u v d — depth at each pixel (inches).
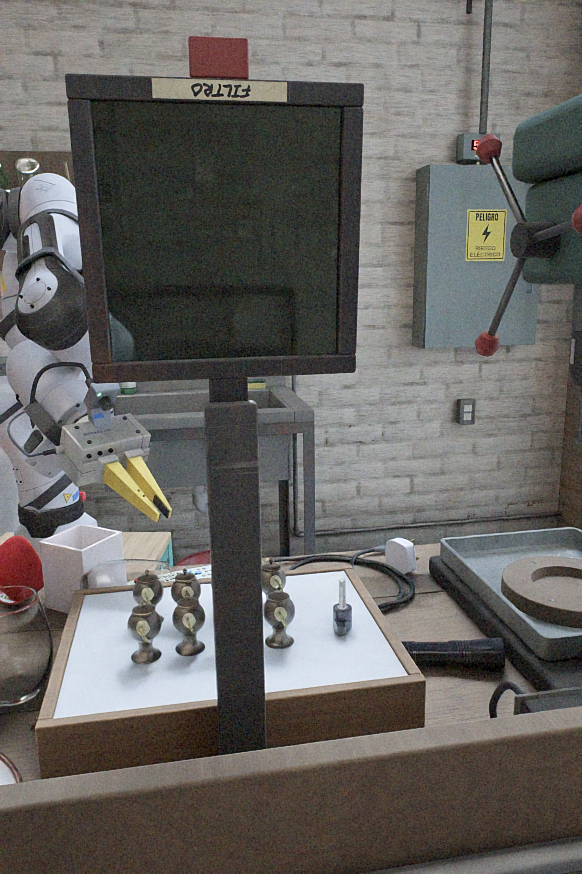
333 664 25.23
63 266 35.72
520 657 30.42
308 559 42.97
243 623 21.43
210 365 19.83
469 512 124.35
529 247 29.45
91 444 32.57
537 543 41.37
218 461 20.12
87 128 17.39
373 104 105.35
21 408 47.69
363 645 26.50
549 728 16.81
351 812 16.14
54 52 96.28
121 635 27.56
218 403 20.10
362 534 121.46
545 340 119.56
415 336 113.14
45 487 49.27
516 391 120.43
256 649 21.71
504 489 124.51
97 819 14.96
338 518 119.90
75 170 17.64
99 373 19.33
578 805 17.36
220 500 20.40
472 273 108.19
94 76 17.06
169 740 22.67
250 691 22.01
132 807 15.05
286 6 100.11
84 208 17.95
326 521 119.43
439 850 16.87
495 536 40.74
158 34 98.09
